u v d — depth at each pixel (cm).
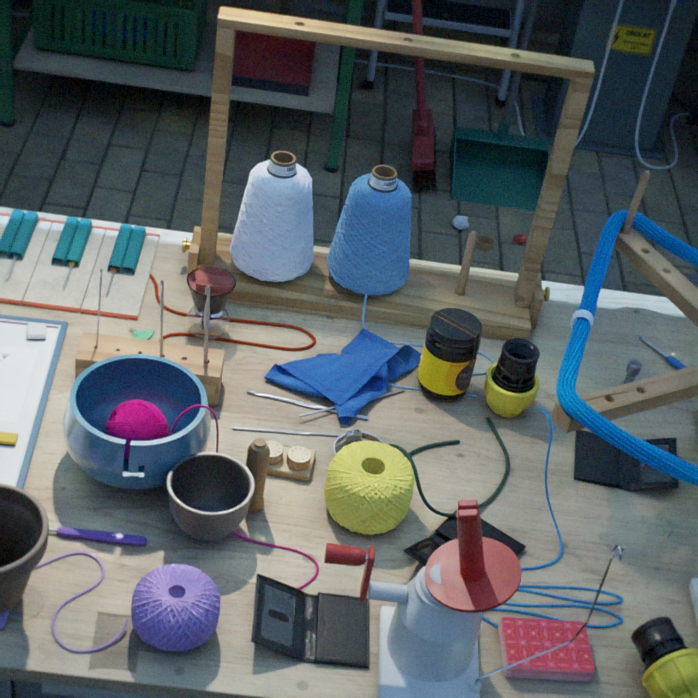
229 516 137.7
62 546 139.1
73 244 176.9
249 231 170.8
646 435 165.9
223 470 144.1
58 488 145.2
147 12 328.3
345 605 137.7
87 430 139.4
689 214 353.6
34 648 128.8
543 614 141.2
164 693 128.4
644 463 160.5
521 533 149.9
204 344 155.7
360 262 171.4
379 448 147.2
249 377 163.8
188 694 128.3
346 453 146.0
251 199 168.7
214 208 170.9
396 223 169.2
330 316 175.3
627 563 148.6
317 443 156.5
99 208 317.4
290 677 130.5
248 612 135.9
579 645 136.3
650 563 149.1
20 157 329.3
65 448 150.0
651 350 179.6
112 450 139.0
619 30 352.3
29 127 340.7
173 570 130.9
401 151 357.4
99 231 182.1
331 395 161.0
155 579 129.7
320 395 161.4
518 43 390.1
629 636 140.5
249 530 144.5
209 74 338.9
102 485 146.5
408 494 144.8
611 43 354.7
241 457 152.9
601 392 150.4
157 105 358.0
